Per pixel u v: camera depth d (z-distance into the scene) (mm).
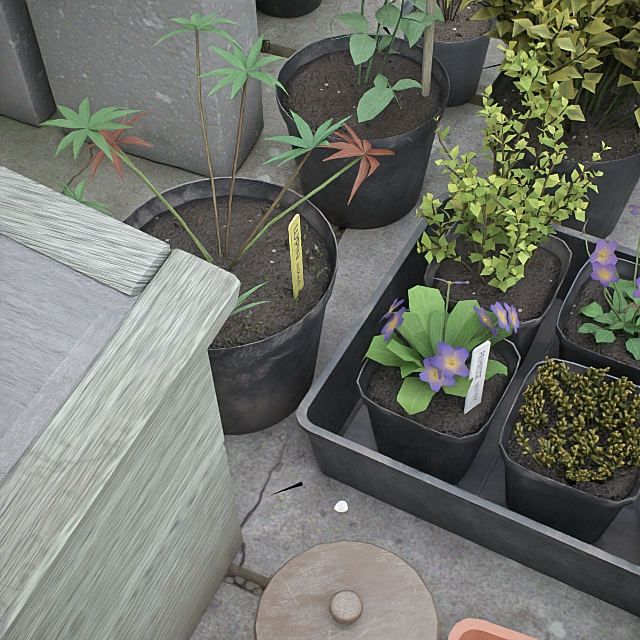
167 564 652
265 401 825
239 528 775
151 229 832
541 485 733
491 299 836
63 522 450
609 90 930
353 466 789
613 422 722
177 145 1061
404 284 897
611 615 752
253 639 749
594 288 838
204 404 625
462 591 767
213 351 733
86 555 532
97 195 1068
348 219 1010
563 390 772
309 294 782
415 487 762
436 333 774
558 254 870
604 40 817
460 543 794
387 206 997
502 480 827
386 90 889
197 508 672
